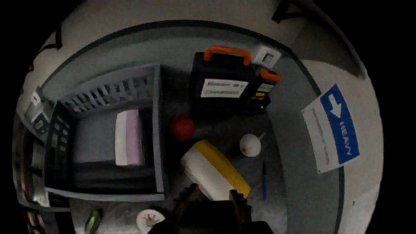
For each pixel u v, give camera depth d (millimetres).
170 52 316
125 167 304
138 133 318
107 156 357
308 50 192
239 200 176
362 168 76
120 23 158
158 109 244
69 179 303
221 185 322
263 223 82
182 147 407
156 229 84
